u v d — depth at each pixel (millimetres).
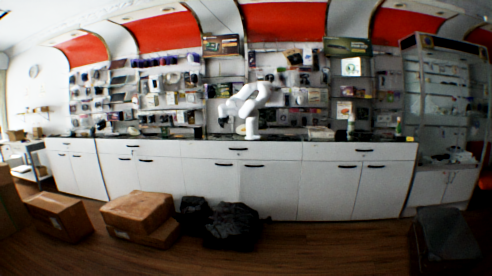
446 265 773
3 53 2602
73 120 2619
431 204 1720
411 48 1564
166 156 2049
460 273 714
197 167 2015
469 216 1525
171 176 2092
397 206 1782
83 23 2323
